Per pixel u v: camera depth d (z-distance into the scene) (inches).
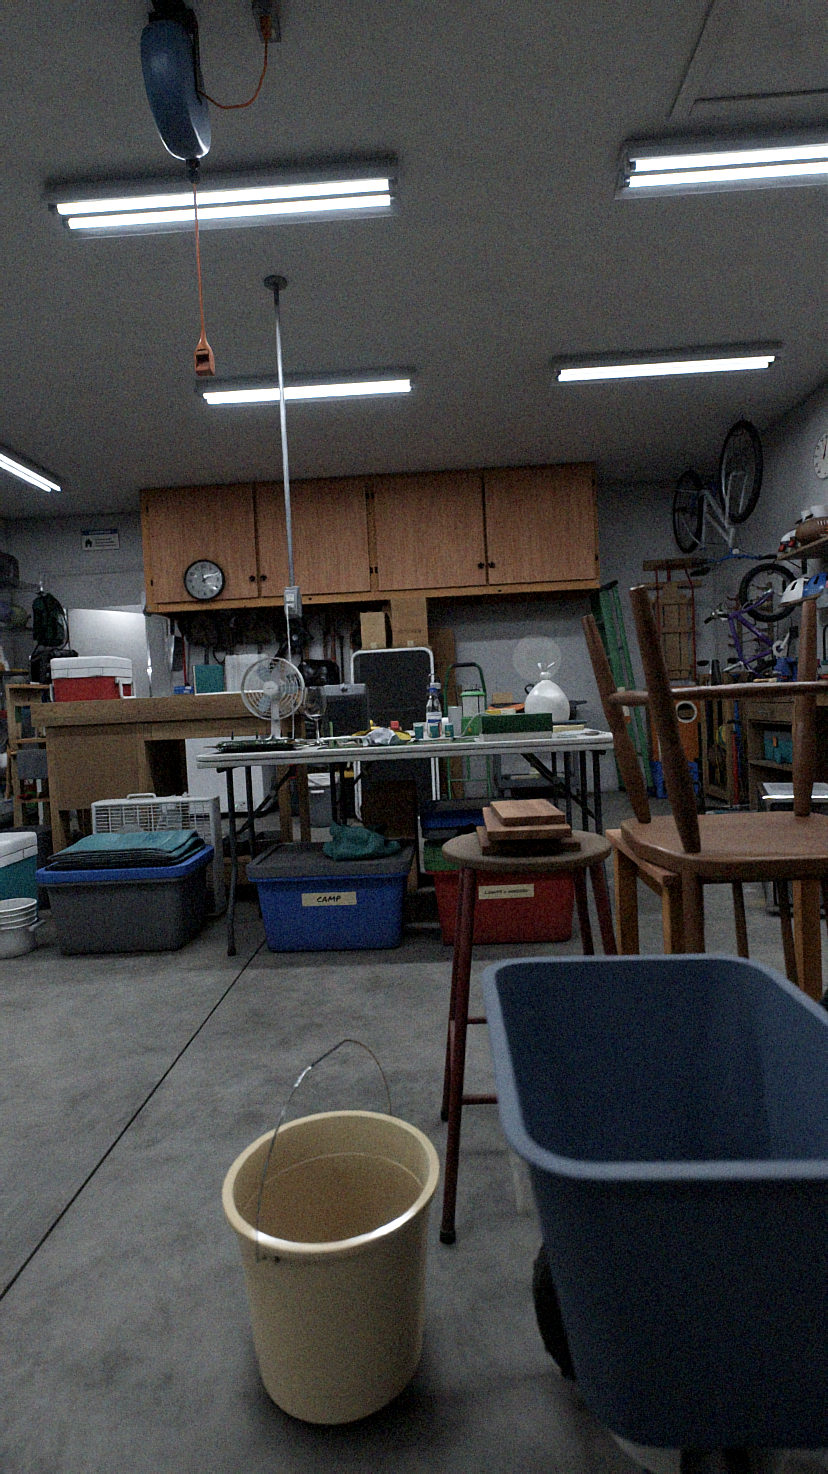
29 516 259.89
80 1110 64.99
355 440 201.12
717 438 214.01
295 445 202.67
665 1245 20.32
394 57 82.42
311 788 210.42
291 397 163.20
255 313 134.20
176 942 107.42
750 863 42.37
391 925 102.89
